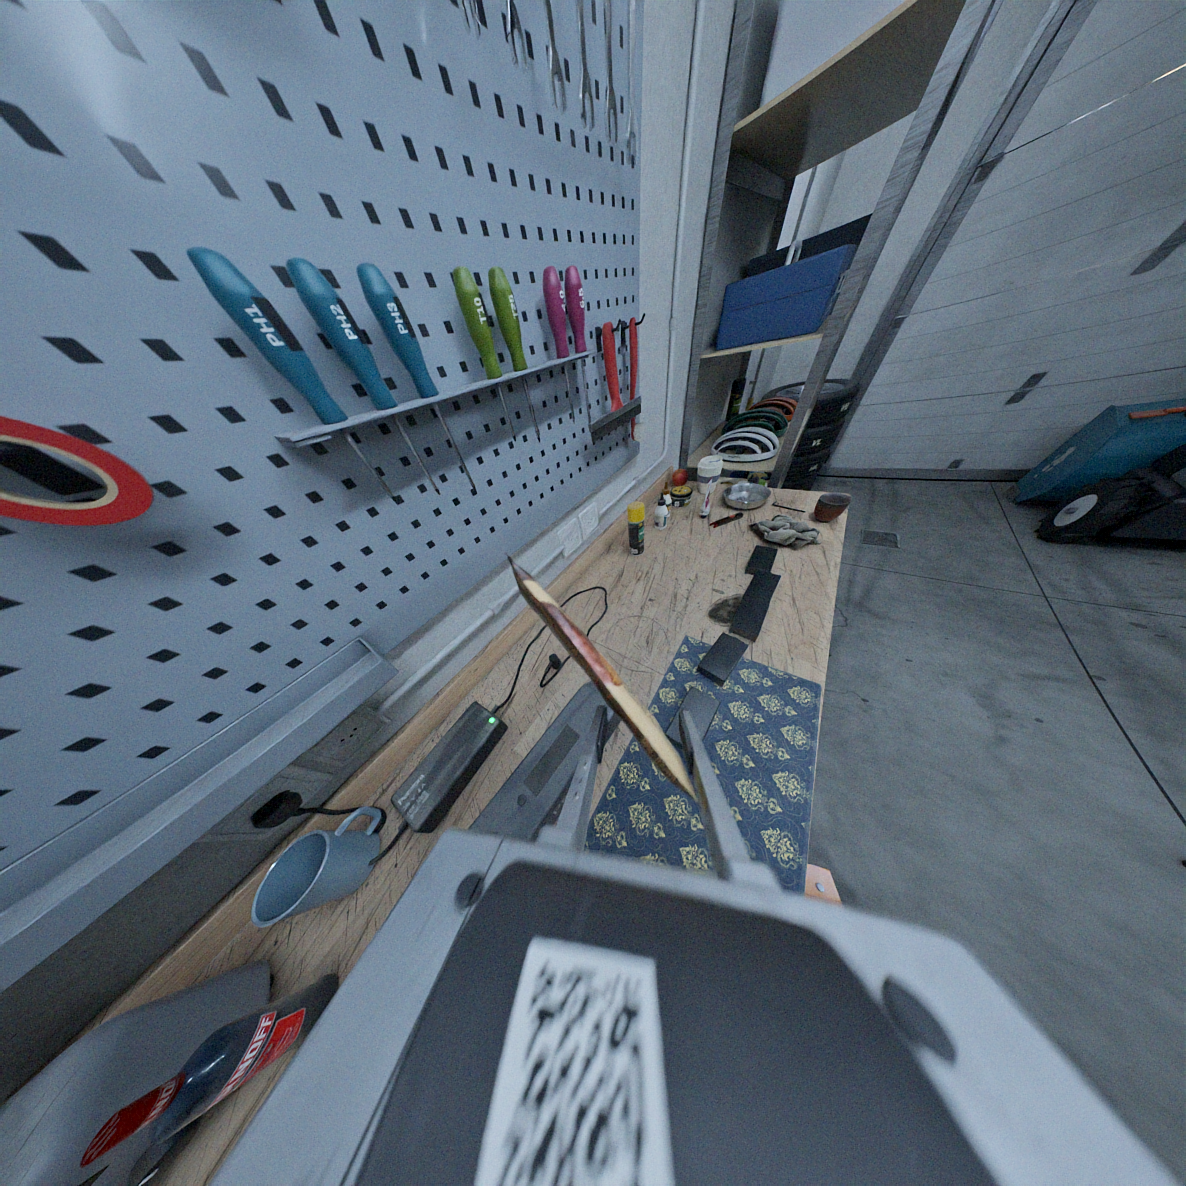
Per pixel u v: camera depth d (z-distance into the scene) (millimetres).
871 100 801
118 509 208
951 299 1834
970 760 1072
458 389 352
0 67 183
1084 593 1473
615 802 420
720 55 640
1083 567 1576
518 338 393
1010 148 1566
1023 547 1726
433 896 62
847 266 916
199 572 264
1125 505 1501
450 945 55
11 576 212
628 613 689
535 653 648
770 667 529
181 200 217
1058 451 1873
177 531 249
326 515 318
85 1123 248
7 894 258
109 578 234
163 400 228
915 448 2279
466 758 457
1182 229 1529
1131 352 1719
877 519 2126
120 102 201
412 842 430
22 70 186
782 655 544
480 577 523
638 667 577
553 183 410
